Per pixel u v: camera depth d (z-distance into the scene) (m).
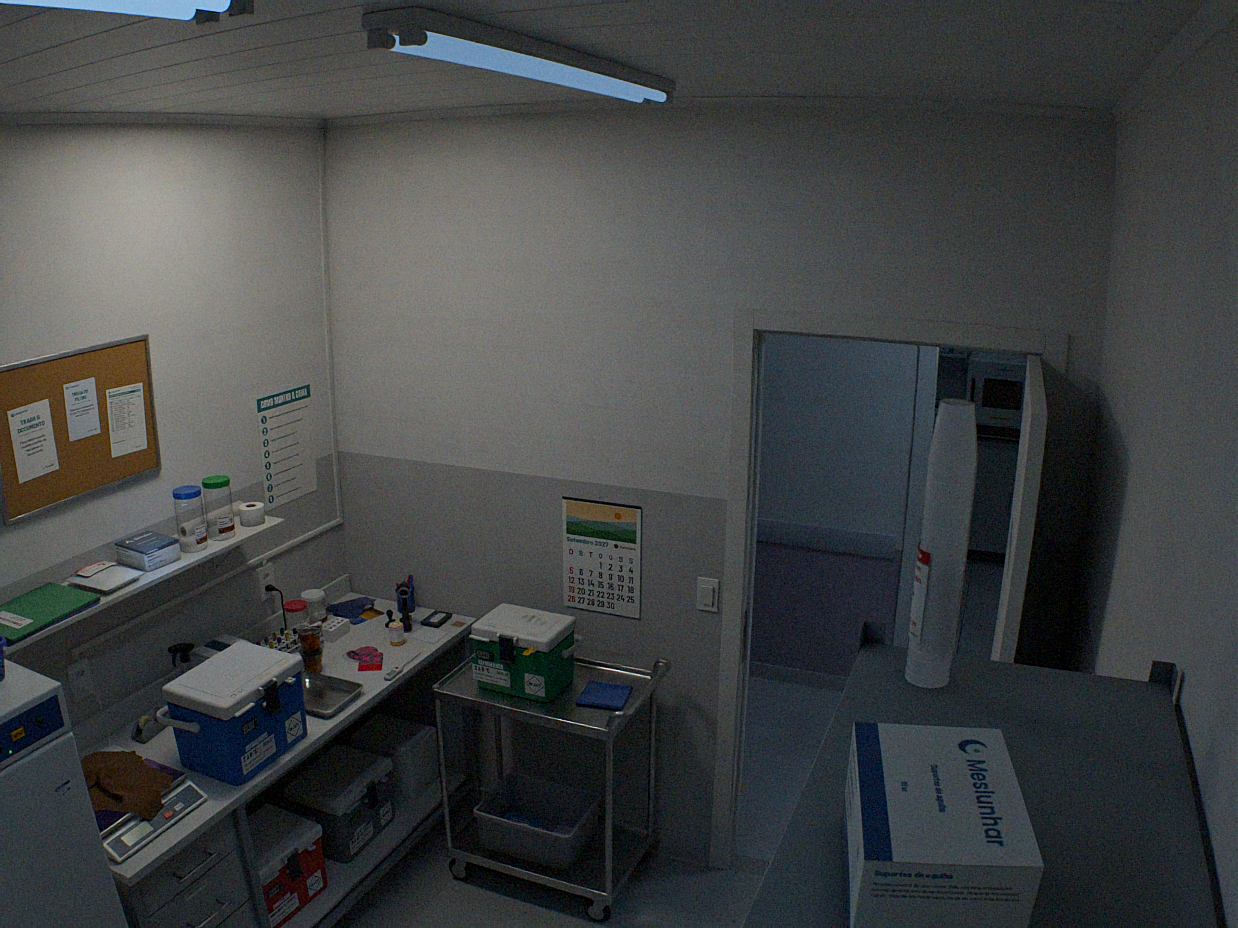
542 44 1.829
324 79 2.292
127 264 2.739
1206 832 0.882
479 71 2.288
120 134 2.620
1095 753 1.020
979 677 1.210
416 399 3.640
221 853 2.579
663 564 3.416
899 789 0.777
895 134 2.743
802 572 4.935
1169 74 1.536
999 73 2.007
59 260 2.496
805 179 2.884
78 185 2.511
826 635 4.972
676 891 3.525
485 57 1.675
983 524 6.680
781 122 2.864
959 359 7.005
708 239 3.053
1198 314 1.287
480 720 3.930
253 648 2.875
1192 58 1.320
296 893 3.056
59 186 2.448
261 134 3.190
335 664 3.368
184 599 3.121
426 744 3.804
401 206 3.452
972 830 0.717
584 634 3.620
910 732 0.864
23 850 1.836
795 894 0.823
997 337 2.772
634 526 3.415
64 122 2.412
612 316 3.249
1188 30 1.233
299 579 3.706
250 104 2.743
